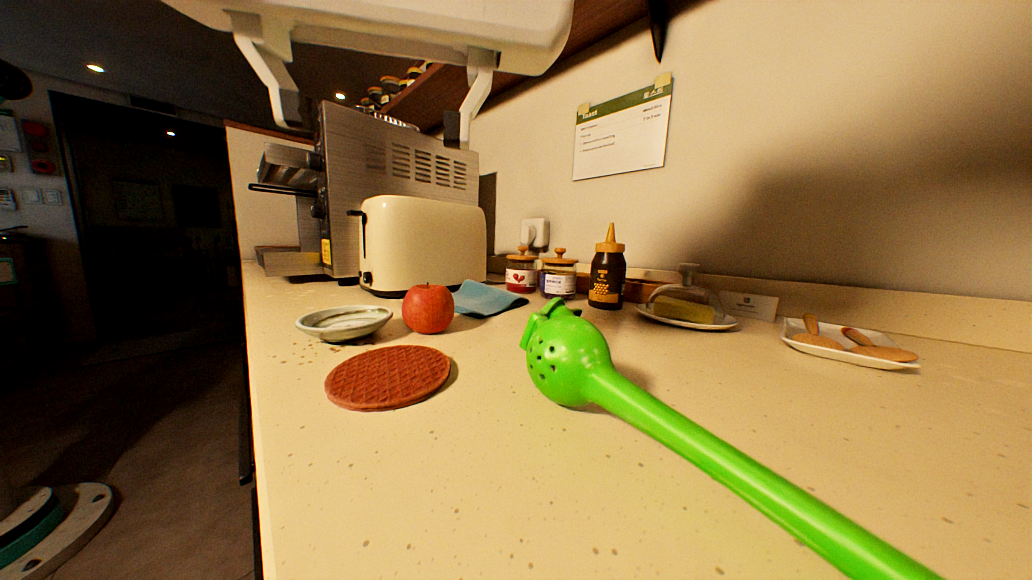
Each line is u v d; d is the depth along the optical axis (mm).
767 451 144
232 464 1121
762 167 447
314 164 546
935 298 336
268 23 128
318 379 205
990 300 311
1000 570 93
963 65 319
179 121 2501
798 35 407
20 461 1108
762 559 94
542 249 786
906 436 159
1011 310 303
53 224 2117
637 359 256
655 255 573
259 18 124
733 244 481
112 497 933
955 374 243
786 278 437
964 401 199
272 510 106
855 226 384
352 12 120
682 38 509
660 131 544
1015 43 297
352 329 256
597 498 115
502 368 231
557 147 723
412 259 485
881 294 364
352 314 331
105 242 3942
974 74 315
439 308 296
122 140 3977
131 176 4072
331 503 110
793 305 424
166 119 2464
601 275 440
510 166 850
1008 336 305
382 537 98
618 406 140
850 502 116
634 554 95
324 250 602
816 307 407
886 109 358
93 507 888
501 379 212
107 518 889
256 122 2778
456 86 817
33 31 1581
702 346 294
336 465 128
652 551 96
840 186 391
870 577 80
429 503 111
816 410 183
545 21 124
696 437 118
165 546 822
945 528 107
